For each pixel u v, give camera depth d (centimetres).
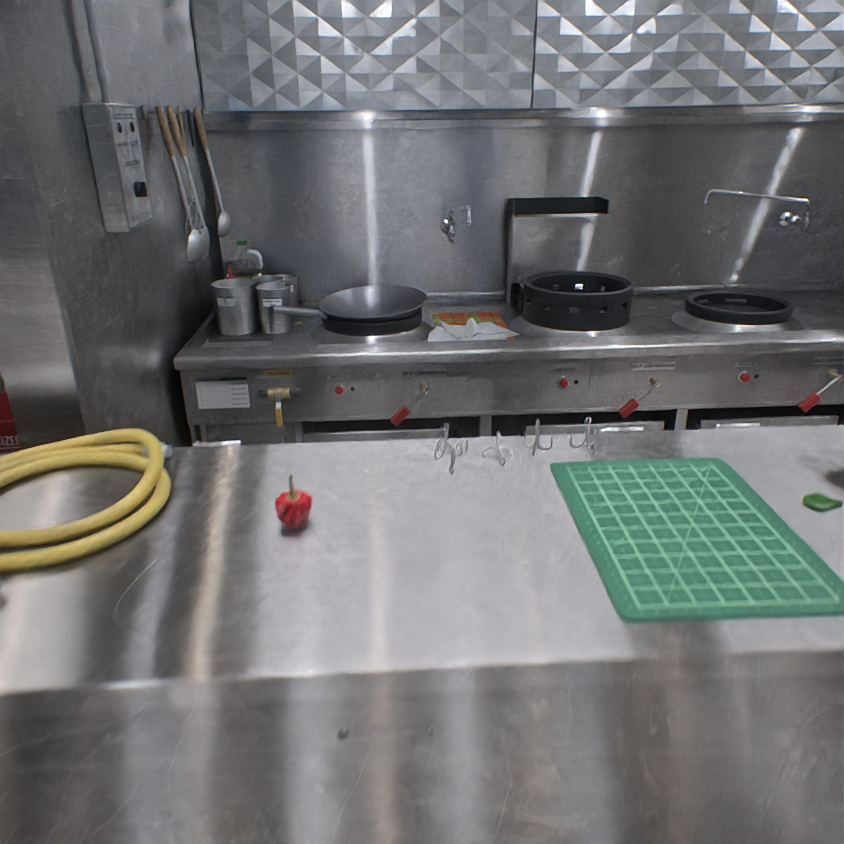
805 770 63.6
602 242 294.0
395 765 60.4
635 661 57.3
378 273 309.2
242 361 228.9
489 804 63.0
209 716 57.0
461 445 90.0
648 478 84.3
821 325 272.0
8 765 57.6
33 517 78.0
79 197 166.7
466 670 56.7
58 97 158.0
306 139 286.2
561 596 64.3
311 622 61.3
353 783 60.9
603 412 280.2
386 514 77.7
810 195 307.7
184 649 58.5
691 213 307.5
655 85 298.1
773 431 96.9
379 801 62.0
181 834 62.0
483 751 60.4
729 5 288.1
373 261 307.1
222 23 279.6
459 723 59.0
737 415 276.1
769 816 65.7
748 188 304.9
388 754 59.8
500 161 294.1
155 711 56.4
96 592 65.6
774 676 59.0
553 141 292.3
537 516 77.1
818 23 293.0
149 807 60.5
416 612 62.4
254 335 267.7
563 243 293.1
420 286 312.7
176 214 245.7
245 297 263.9
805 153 300.7
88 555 71.1
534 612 62.3
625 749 61.3
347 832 63.2
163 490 80.1
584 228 291.3
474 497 81.0
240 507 79.5
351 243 303.5
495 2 282.6
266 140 285.5
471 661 56.8
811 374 248.2
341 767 60.1
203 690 55.8
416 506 79.3
